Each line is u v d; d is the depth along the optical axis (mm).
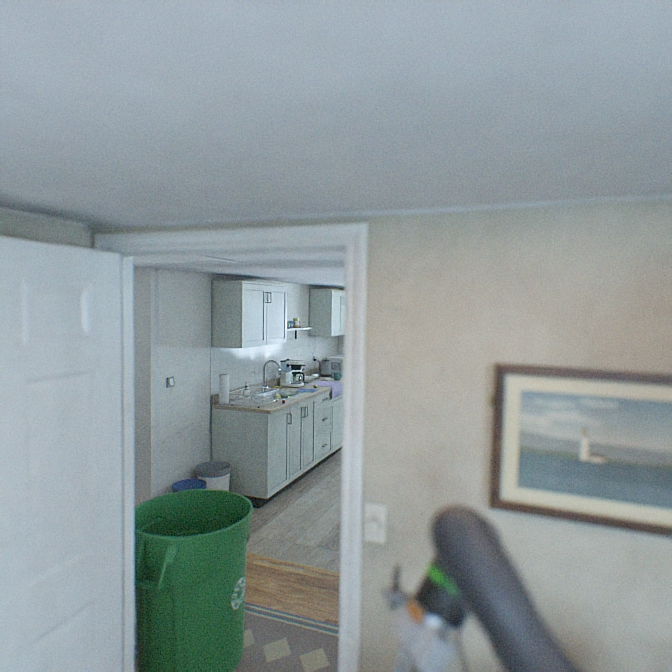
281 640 2879
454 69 612
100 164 1058
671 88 660
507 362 1408
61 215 1691
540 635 754
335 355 7375
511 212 1386
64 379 1658
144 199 1404
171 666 2464
